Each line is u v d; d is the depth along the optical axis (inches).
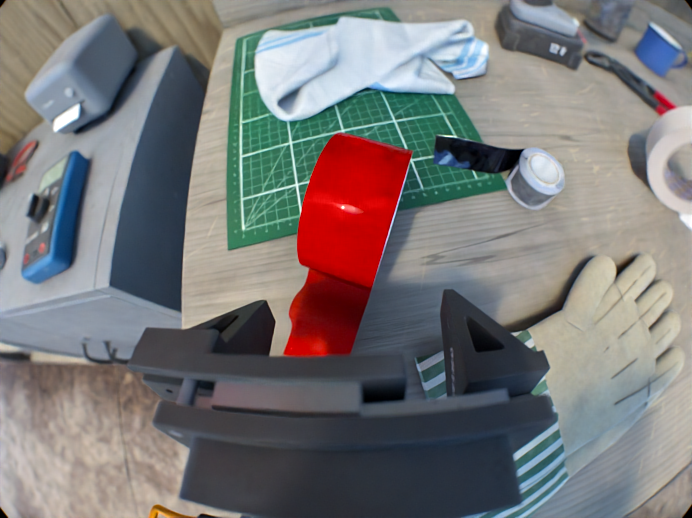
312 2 14.90
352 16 13.86
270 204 9.60
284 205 9.53
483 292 8.05
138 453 37.63
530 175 7.93
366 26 11.47
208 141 11.25
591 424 5.60
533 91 10.81
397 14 13.87
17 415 40.05
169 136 15.20
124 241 10.75
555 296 7.73
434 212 9.08
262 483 2.13
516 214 8.79
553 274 7.97
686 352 6.12
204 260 9.28
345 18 11.76
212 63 18.87
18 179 13.77
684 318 6.57
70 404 41.16
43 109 10.44
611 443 5.74
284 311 8.44
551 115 10.23
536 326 6.82
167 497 34.65
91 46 10.22
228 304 8.67
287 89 10.06
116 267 10.02
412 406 2.76
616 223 8.27
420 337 7.82
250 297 8.68
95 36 10.34
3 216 12.63
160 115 14.20
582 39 10.07
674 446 4.98
